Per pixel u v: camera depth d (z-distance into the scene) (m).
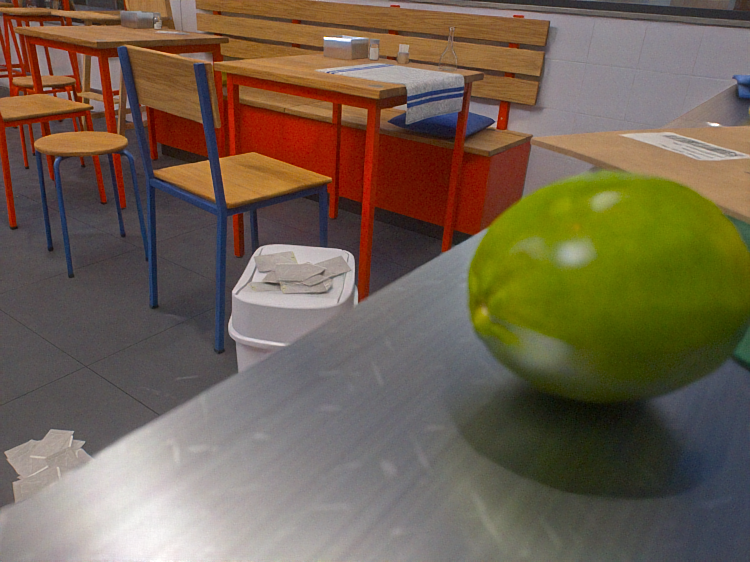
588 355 0.127
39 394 1.589
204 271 2.301
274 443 0.134
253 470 0.126
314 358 0.165
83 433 1.466
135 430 1.486
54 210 2.784
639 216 0.127
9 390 1.597
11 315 1.937
